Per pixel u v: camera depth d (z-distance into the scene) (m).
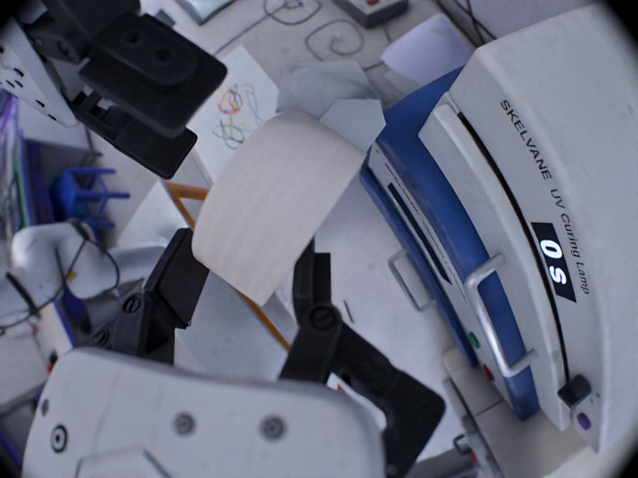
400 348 0.412
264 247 0.080
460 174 0.125
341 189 0.080
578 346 0.087
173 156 0.113
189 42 0.056
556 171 0.065
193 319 0.661
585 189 0.061
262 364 0.635
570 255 0.076
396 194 0.228
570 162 0.061
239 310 0.627
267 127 0.079
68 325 0.762
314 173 0.079
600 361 0.067
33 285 0.258
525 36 0.057
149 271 0.574
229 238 0.082
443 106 0.107
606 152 0.055
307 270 0.084
